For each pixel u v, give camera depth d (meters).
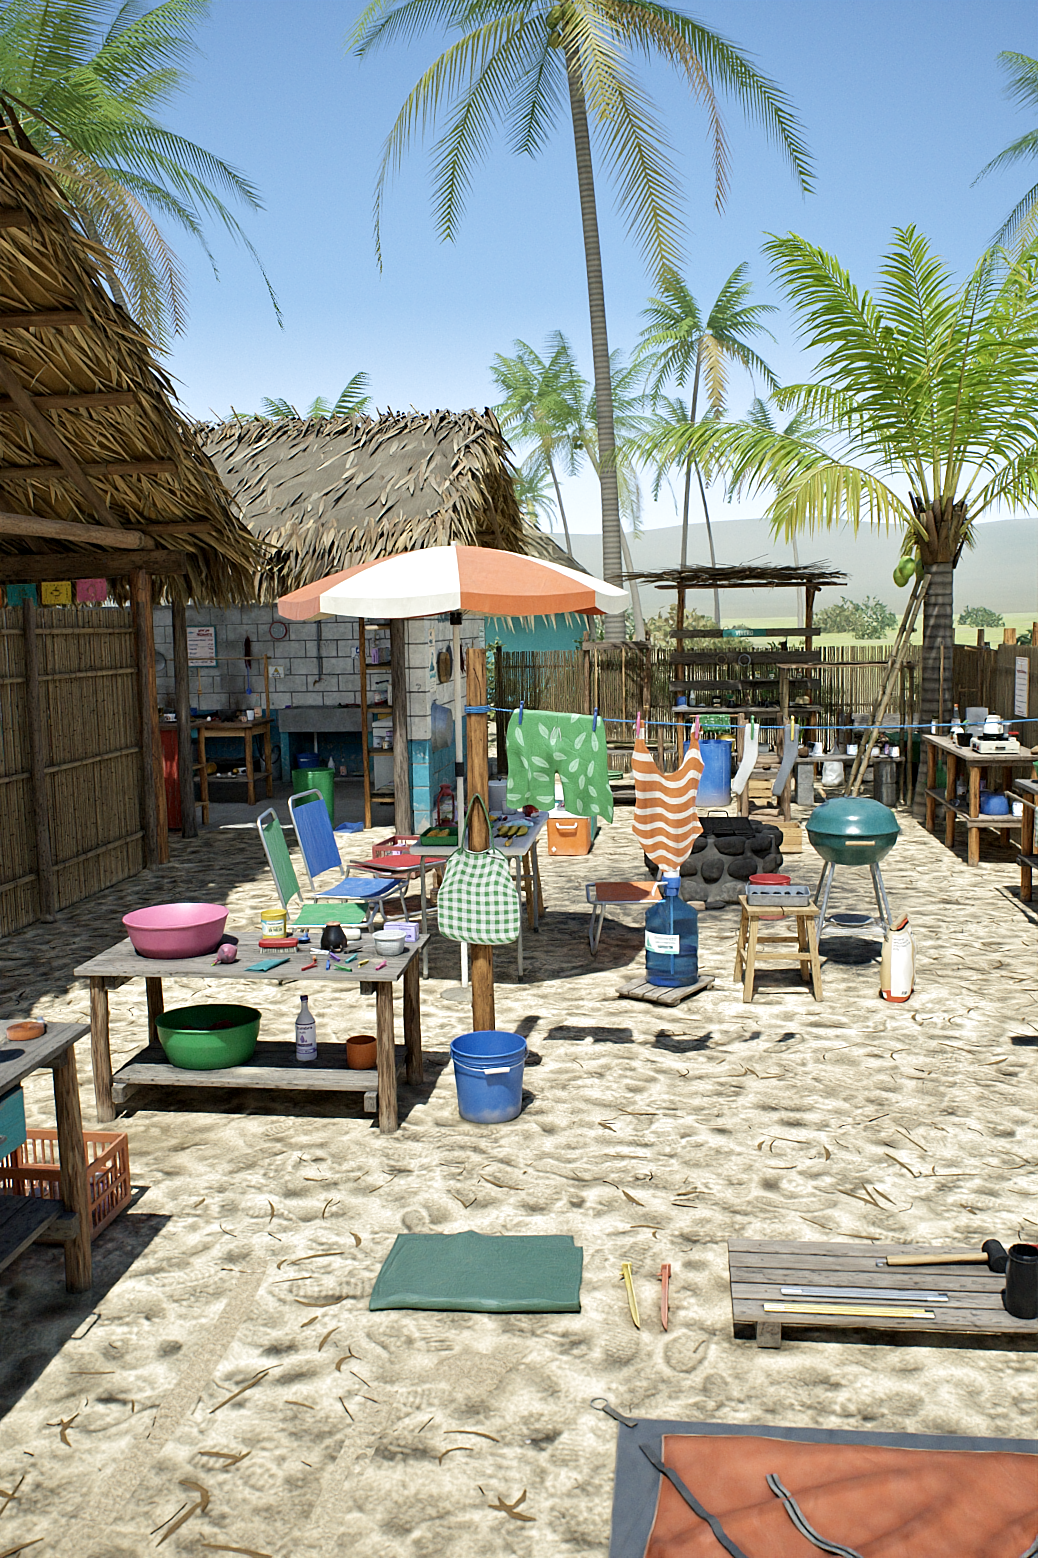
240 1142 4.489
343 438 12.270
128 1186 3.997
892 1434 2.791
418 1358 3.136
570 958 6.876
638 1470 2.692
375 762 12.754
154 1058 4.915
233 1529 2.546
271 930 4.957
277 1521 2.567
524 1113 4.708
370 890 7.342
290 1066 4.800
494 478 13.207
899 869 9.094
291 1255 3.672
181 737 10.996
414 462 11.559
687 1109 4.718
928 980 6.301
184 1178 4.196
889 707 14.643
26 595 9.607
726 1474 2.656
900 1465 2.660
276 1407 2.949
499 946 7.152
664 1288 3.408
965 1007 5.863
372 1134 4.549
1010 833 10.181
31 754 7.800
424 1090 4.967
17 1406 2.969
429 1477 2.690
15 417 8.363
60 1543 2.504
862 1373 3.033
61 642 8.319
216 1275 3.562
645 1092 4.894
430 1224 3.847
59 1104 3.409
